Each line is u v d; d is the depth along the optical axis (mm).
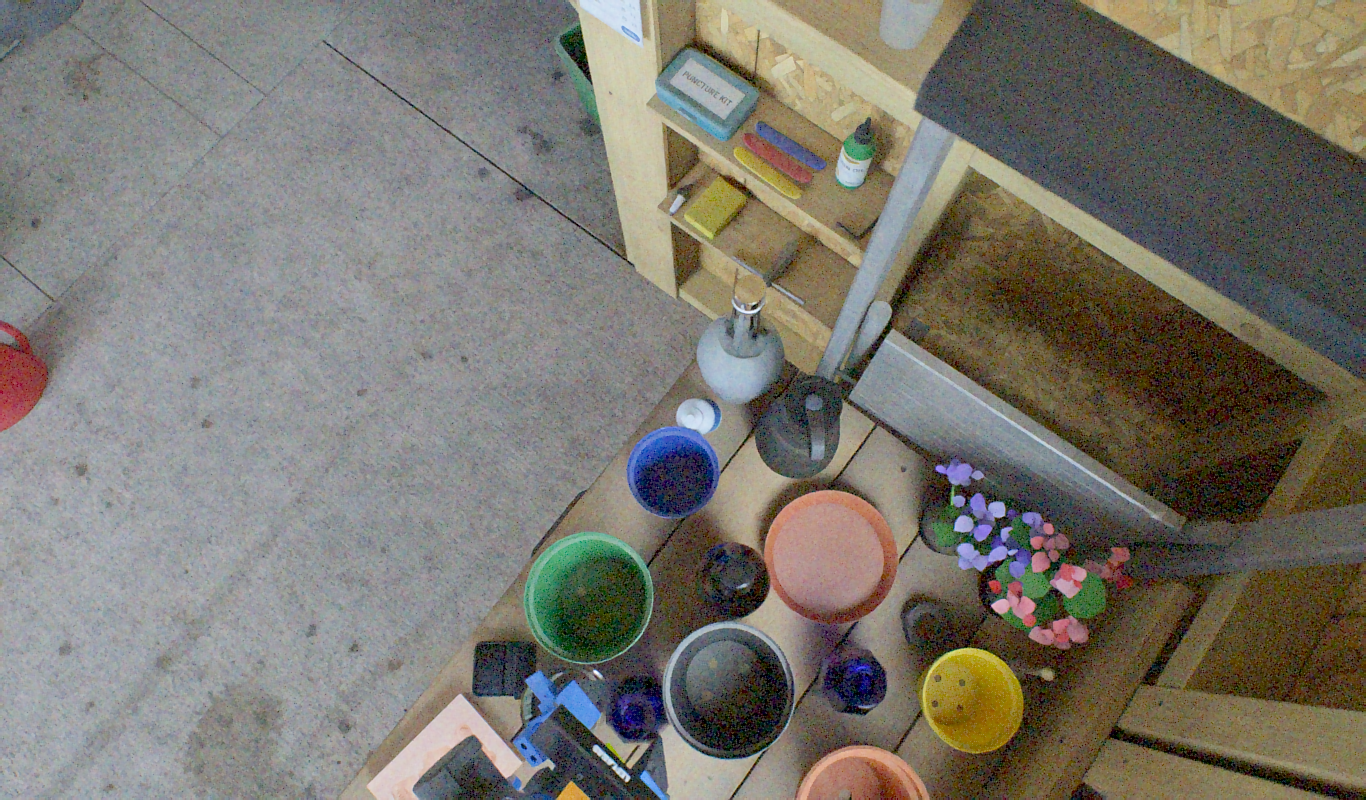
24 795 1704
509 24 2164
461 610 1793
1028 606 796
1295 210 407
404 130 2087
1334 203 404
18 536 1837
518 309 1966
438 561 1820
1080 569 768
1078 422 1393
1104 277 1049
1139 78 420
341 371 1930
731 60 1188
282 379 1925
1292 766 558
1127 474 1246
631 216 1703
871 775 914
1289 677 738
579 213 2028
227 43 2154
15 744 1729
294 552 1826
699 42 1204
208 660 1769
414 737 932
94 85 2124
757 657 950
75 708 1746
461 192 2043
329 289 1981
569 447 1882
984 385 1505
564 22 2164
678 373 1925
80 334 1955
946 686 941
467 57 2139
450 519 1843
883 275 746
